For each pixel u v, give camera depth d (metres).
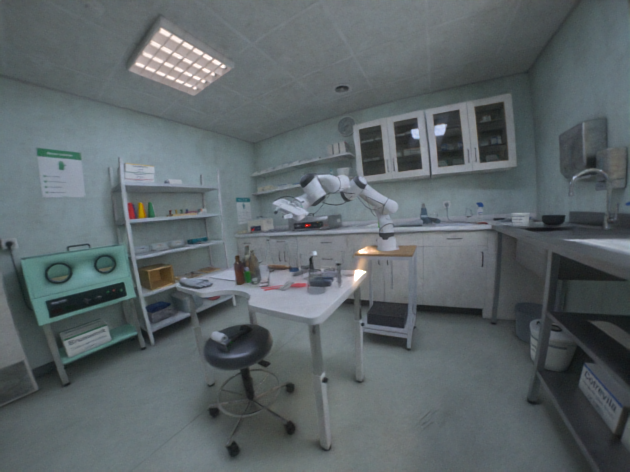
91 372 1.355
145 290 1.848
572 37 1.080
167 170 2.297
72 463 0.723
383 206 1.561
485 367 1.198
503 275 1.660
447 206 2.261
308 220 2.656
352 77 1.911
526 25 1.192
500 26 1.225
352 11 1.160
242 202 3.359
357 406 1.077
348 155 2.606
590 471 0.558
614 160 0.866
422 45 1.466
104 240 1.747
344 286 0.995
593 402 0.622
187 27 1.135
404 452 0.788
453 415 0.923
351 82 1.999
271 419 1.028
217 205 2.946
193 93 1.796
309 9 1.130
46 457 0.731
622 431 0.501
